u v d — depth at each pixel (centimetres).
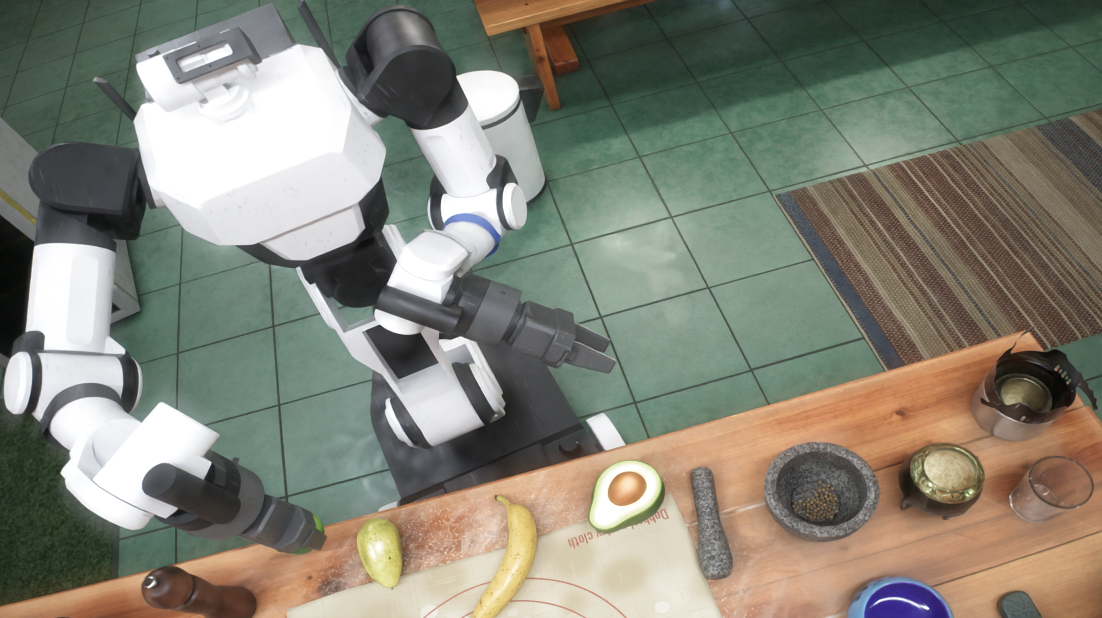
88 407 77.7
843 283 213.9
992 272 208.7
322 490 200.6
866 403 99.4
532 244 239.9
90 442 72.2
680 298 219.8
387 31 95.3
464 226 108.0
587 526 95.2
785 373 200.9
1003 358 91.6
